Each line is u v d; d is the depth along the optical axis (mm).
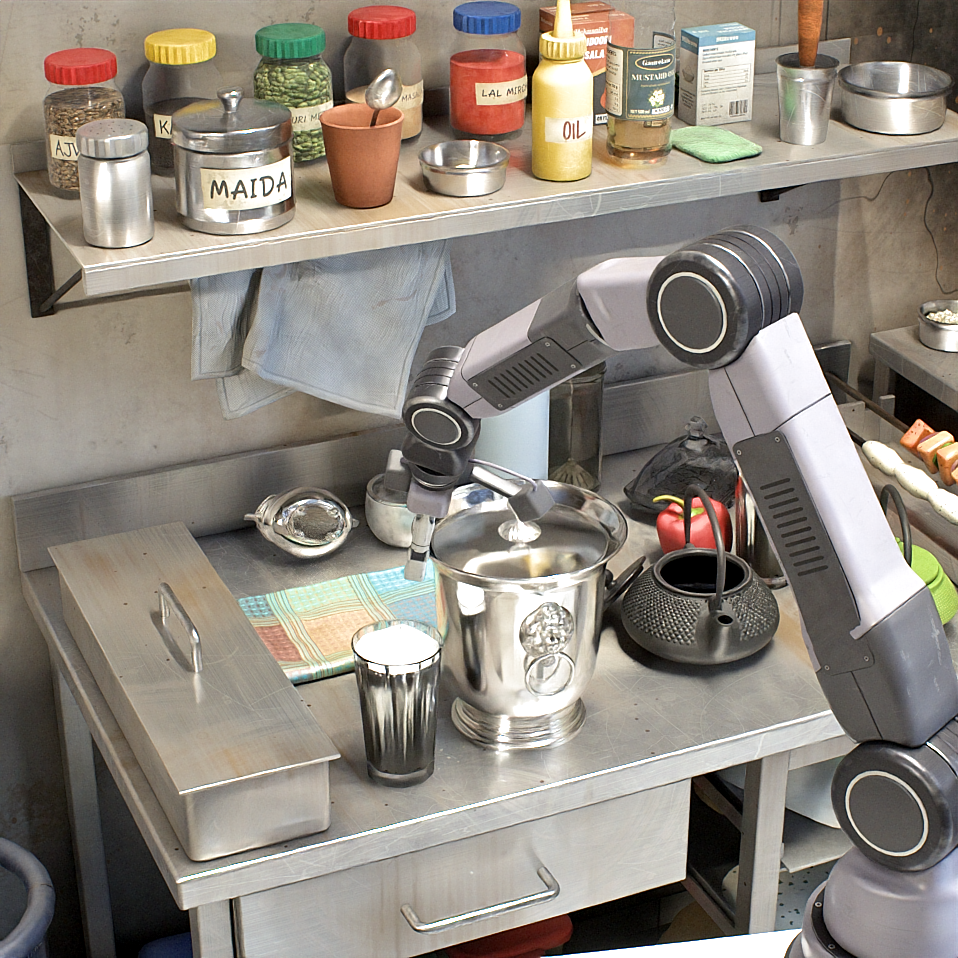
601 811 1994
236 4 2163
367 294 2156
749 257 1367
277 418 2383
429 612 2203
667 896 2946
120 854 2540
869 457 2429
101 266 1900
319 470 2412
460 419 1571
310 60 2116
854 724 1406
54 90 2122
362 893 1916
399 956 1966
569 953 2914
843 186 2570
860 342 2681
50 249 2190
